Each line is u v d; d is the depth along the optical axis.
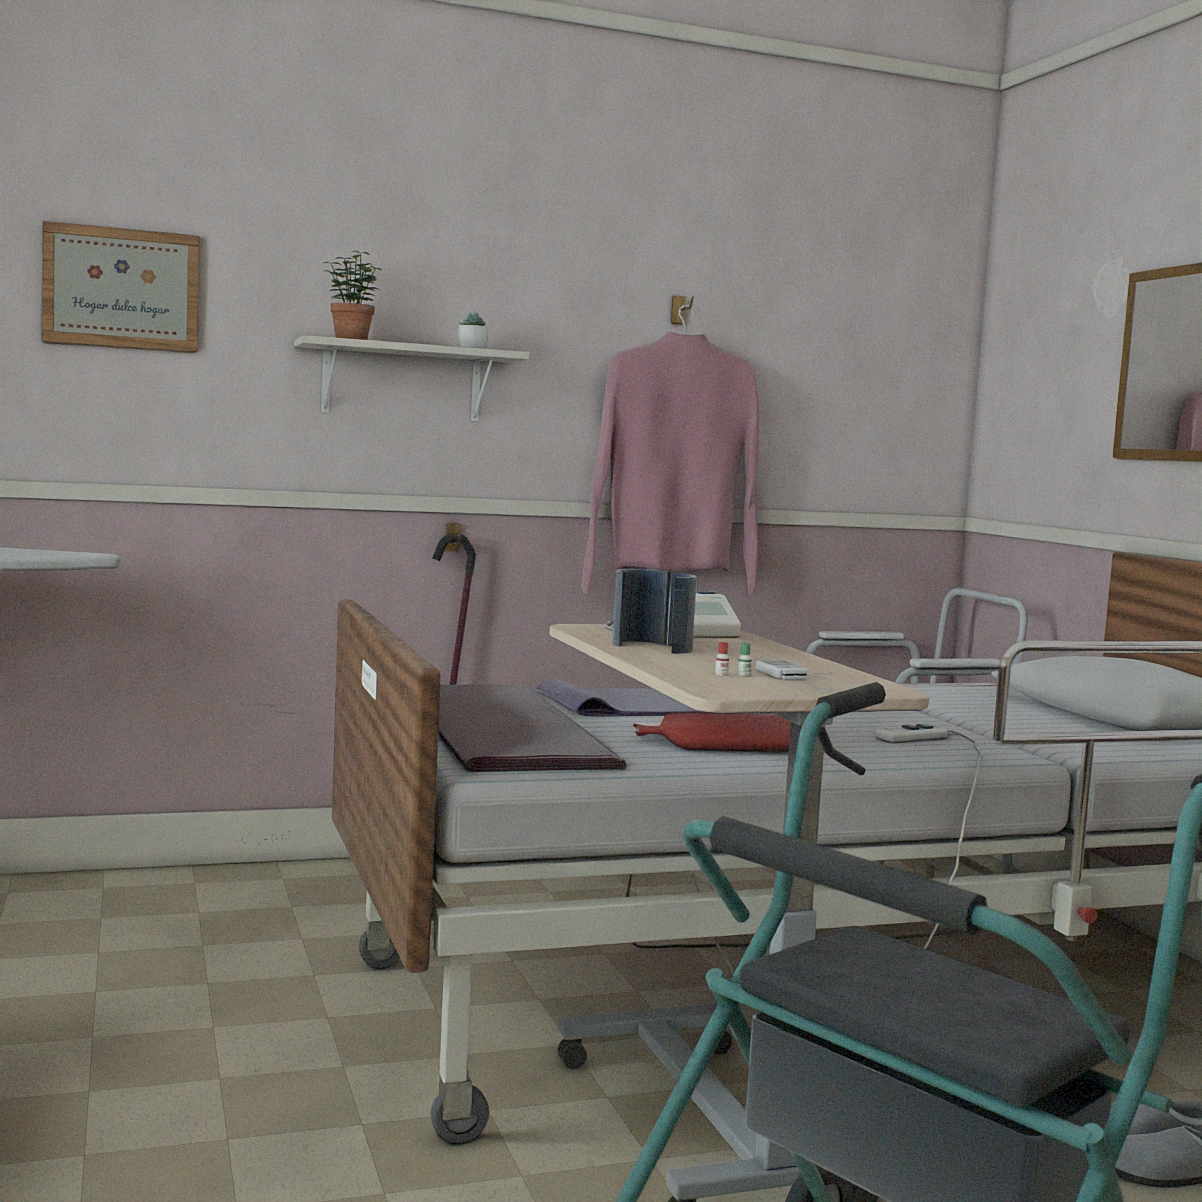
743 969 1.703
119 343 3.522
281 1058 2.632
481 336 3.691
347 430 3.755
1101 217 3.821
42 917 3.308
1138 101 3.686
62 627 3.582
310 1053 2.659
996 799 2.582
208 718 3.732
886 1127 1.590
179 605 3.670
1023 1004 1.618
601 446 3.909
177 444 3.617
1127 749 2.827
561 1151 2.340
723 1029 1.785
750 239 4.064
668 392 3.956
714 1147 2.381
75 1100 2.428
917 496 4.356
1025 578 4.126
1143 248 3.660
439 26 3.699
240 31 3.539
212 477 3.656
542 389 3.917
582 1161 2.311
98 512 3.575
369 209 3.700
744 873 3.948
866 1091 1.608
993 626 4.276
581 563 4.021
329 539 3.776
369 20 3.638
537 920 2.285
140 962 3.064
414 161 3.722
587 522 4.011
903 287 4.247
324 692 3.825
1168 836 2.739
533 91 3.802
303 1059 2.632
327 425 3.736
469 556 3.849
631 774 2.383
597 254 3.919
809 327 4.161
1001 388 4.252
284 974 3.039
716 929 2.396
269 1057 2.633
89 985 2.924
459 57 3.726
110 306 3.506
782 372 4.151
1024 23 4.166
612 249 3.932
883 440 4.291
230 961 3.097
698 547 4.045
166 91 3.501
